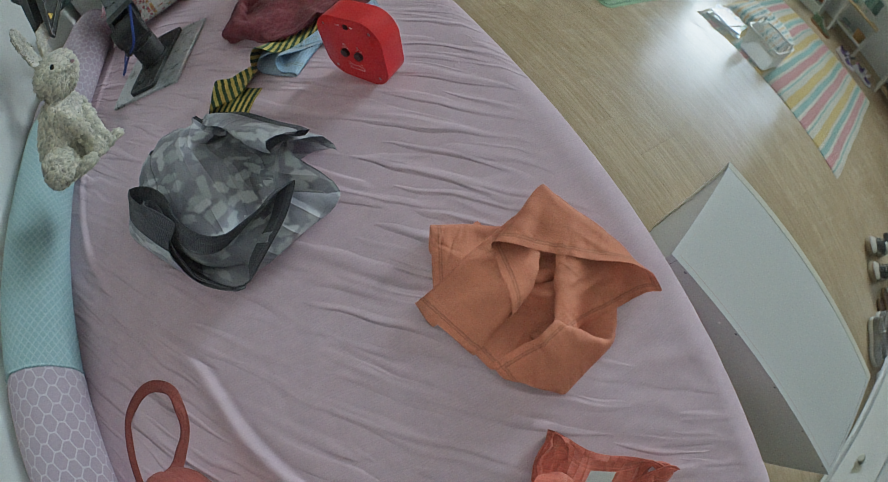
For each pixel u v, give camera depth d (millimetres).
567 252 344
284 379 336
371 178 408
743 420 301
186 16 585
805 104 1162
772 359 473
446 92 447
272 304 363
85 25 472
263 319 357
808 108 1154
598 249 343
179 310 358
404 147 420
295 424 320
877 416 530
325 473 303
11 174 325
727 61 1229
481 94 445
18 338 212
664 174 1026
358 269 373
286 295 366
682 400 312
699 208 603
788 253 539
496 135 422
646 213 983
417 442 313
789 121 1121
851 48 1491
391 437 317
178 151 370
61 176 245
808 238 933
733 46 1275
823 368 449
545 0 1325
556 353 307
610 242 347
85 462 219
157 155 376
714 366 325
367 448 313
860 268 872
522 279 338
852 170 1039
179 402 317
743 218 568
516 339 341
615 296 348
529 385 320
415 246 380
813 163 1046
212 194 360
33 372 213
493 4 1312
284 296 366
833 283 866
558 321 312
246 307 362
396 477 303
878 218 945
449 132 423
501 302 336
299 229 361
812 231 942
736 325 501
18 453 165
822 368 449
